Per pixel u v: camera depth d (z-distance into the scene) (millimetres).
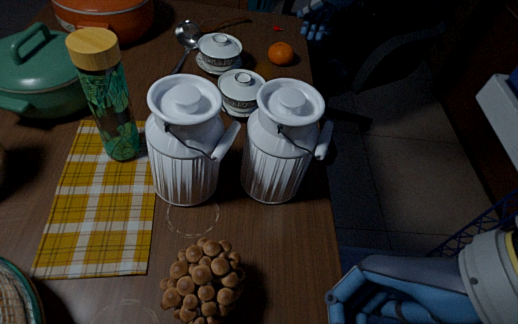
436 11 1269
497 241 184
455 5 1256
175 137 437
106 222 540
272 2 2719
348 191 1596
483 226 1569
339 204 1542
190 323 428
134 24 799
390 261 236
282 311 491
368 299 275
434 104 2126
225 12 1022
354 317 277
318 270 538
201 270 408
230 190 614
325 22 698
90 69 455
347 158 1731
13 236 509
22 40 577
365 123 1827
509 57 1576
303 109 495
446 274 196
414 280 211
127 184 590
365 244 1428
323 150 494
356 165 1709
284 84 513
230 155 666
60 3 736
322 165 681
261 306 492
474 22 1831
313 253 556
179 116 450
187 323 465
